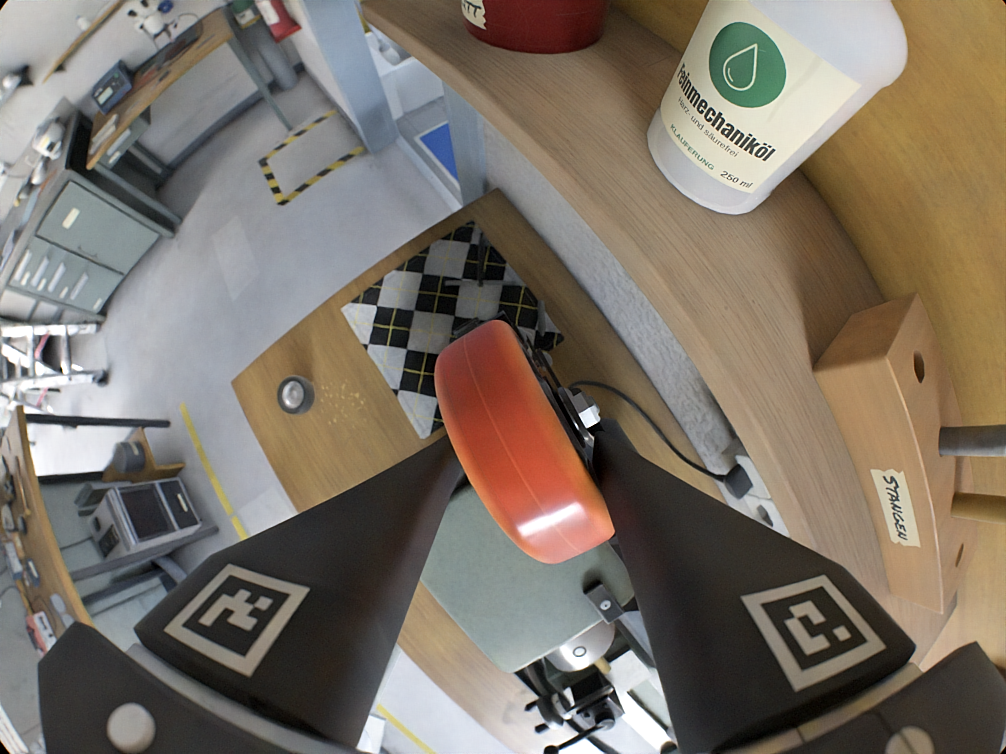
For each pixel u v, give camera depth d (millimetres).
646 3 129
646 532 65
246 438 1402
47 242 782
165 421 1366
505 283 546
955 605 98
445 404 109
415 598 496
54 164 649
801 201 129
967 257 67
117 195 1076
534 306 551
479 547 266
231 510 1359
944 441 73
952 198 62
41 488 736
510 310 550
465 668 480
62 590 429
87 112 770
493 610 259
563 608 259
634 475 87
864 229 117
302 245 1513
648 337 472
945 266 81
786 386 118
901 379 78
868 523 110
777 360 119
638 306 445
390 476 88
